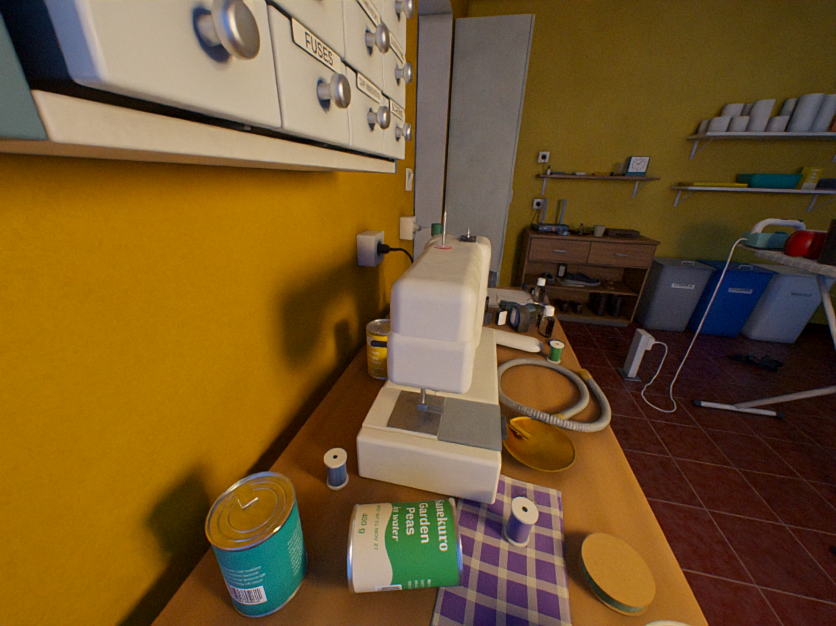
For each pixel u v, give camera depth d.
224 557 0.263
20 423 0.227
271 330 0.497
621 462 0.478
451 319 0.334
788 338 2.533
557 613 0.306
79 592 0.275
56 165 0.231
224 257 0.391
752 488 1.303
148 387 0.315
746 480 1.340
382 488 0.427
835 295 2.647
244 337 0.440
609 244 2.475
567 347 0.810
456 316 0.331
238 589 0.280
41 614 0.250
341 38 0.263
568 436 0.495
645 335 1.893
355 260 0.800
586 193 2.745
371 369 0.660
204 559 0.343
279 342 0.521
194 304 0.356
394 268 1.174
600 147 2.598
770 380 2.046
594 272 2.961
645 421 1.657
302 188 0.538
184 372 0.353
